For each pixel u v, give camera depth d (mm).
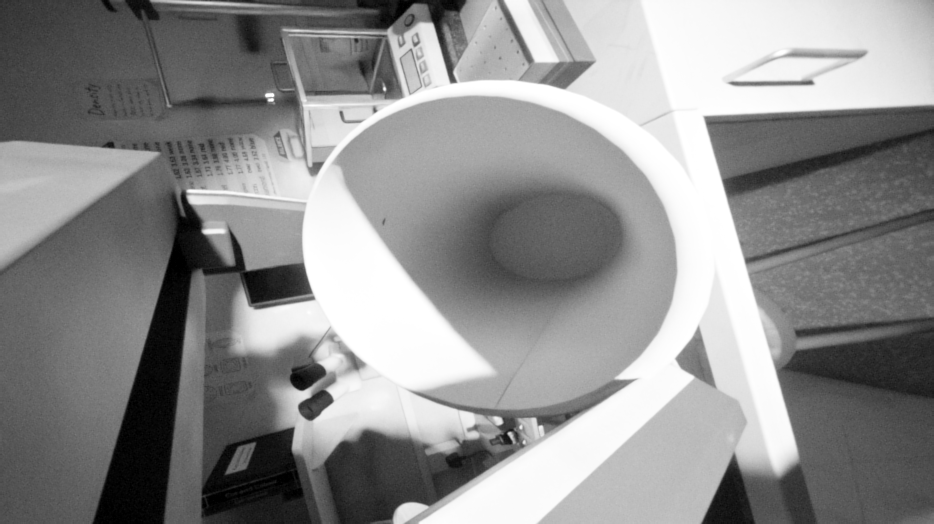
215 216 69
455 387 58
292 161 796
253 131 779
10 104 668
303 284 698
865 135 481
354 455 781
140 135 721
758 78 290
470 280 120
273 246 82
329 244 85
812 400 627
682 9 273
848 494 419
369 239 94
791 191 679
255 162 773
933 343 565
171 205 60
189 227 65
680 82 247
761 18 297
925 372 580
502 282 125
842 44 324
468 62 366
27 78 678
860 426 537
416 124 52
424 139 59
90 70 707
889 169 561
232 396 725
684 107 246
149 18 521
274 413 745
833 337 447
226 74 774
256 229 76
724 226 247
